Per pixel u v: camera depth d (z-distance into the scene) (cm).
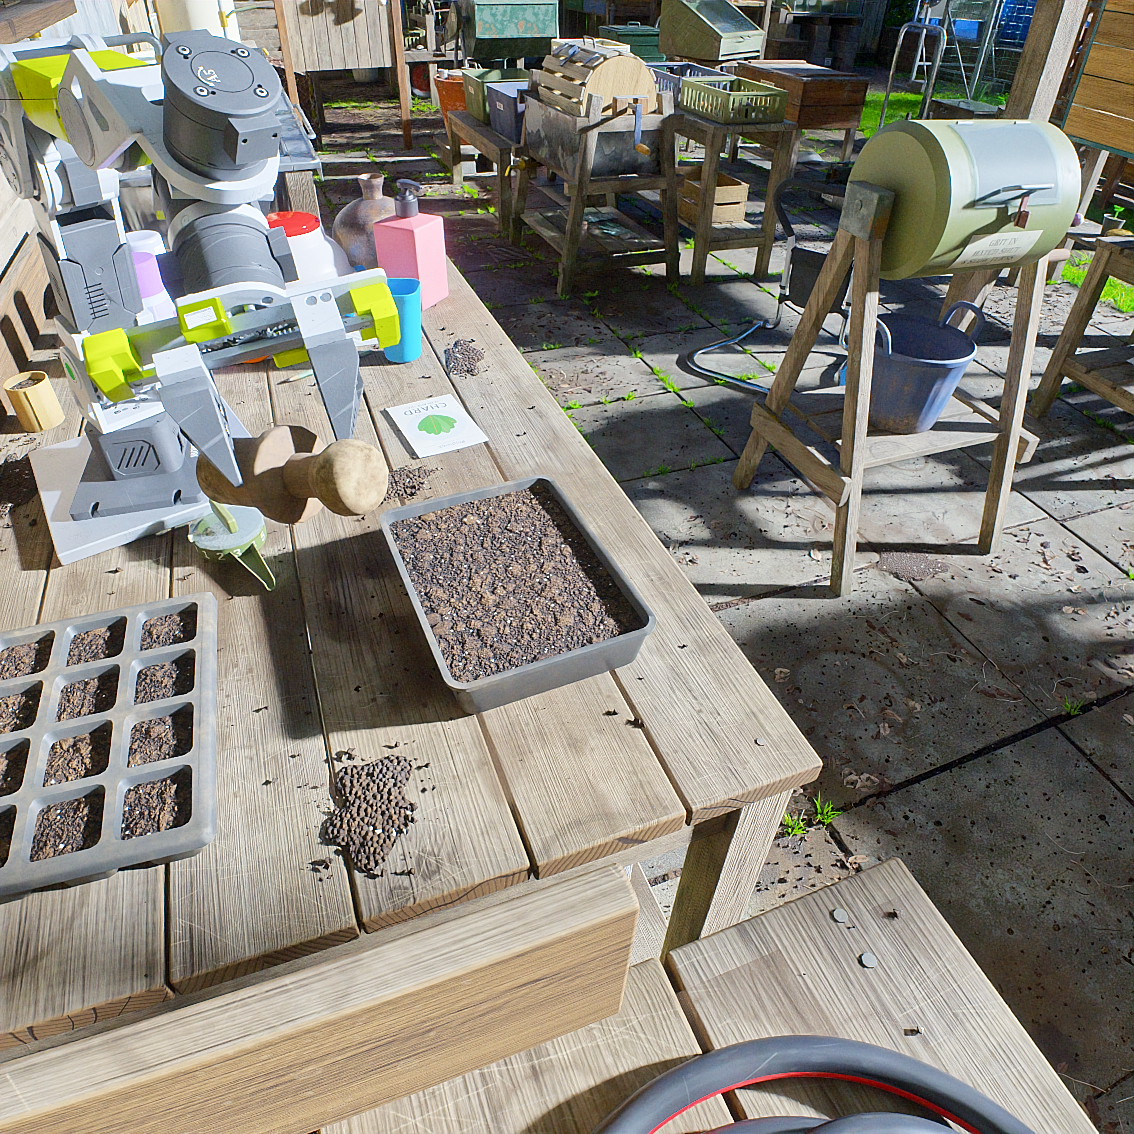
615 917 25.9
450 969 24.3
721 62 531.1
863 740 154.3
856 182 149.7
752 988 34.1
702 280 344.3
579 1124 30.0
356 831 50.3
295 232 106.6
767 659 171.0
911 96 810.2
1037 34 175.0
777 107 311.7
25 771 47.3
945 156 137.2
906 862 133.8
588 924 25.6
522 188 366.1
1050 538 207.7
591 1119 30.1
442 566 65.1
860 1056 30.5
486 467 84.3
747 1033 32.7
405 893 47.5
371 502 39.6
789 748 56.5
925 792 145.0
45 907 45.7
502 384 99.3
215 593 67.8
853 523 178.2
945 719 158.7
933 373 170.1
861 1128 27.1
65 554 69.2
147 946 44.2
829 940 35.9
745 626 178.9
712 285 347.1
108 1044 22.1
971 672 169.1
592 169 308.5
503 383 99.5
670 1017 33.2
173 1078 21.9
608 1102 30.6
